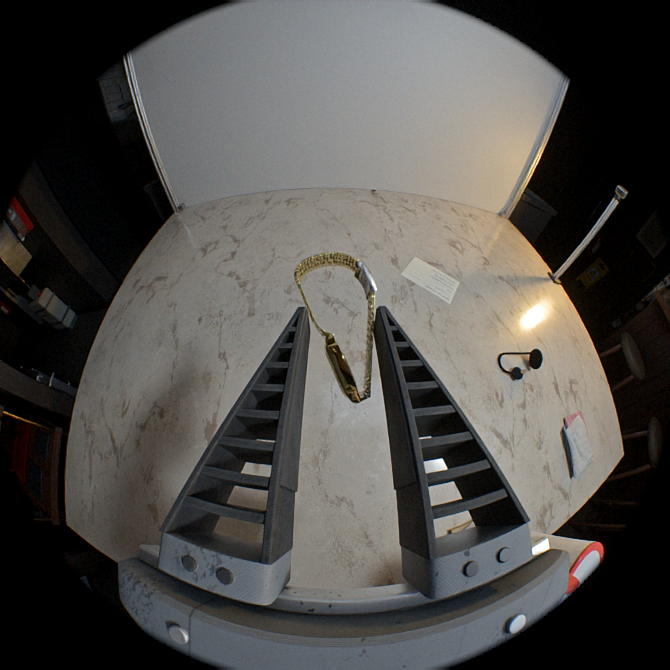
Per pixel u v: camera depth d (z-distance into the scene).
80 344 1.141
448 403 0.064
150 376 0.352
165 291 0.473
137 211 1.542
